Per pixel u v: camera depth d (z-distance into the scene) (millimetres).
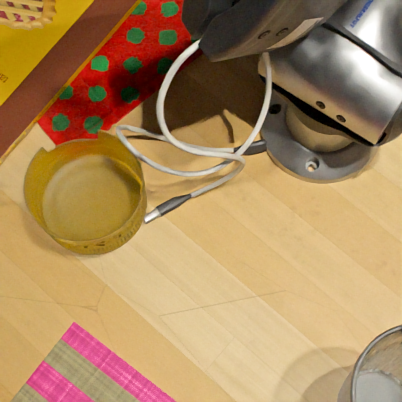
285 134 617
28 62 653
